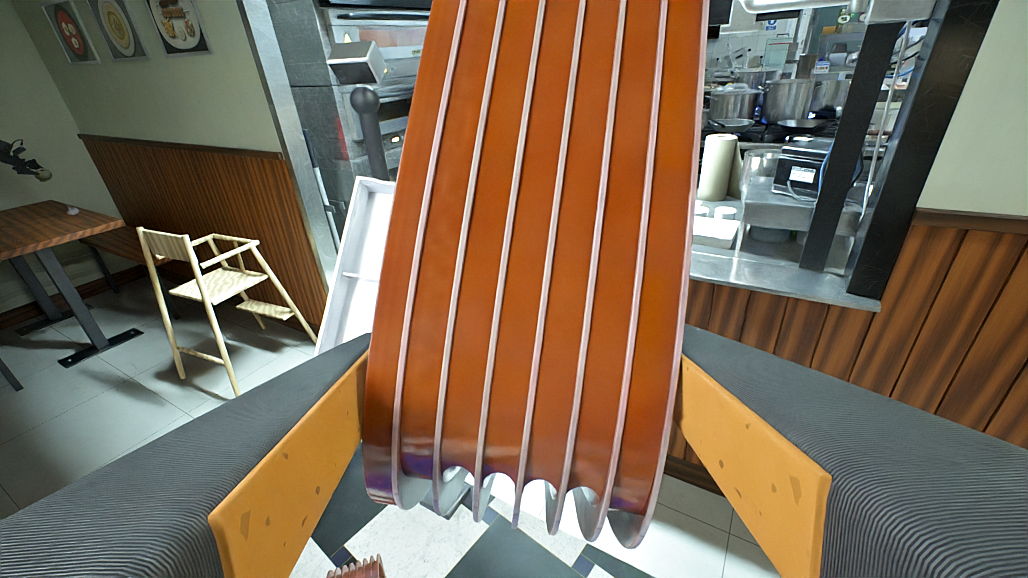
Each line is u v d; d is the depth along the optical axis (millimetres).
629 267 75
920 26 2470
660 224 76
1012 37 829
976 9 827
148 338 2861
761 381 61
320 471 63
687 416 73
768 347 1304
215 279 2354
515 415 76
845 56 2814
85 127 3139
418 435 78
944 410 1144
